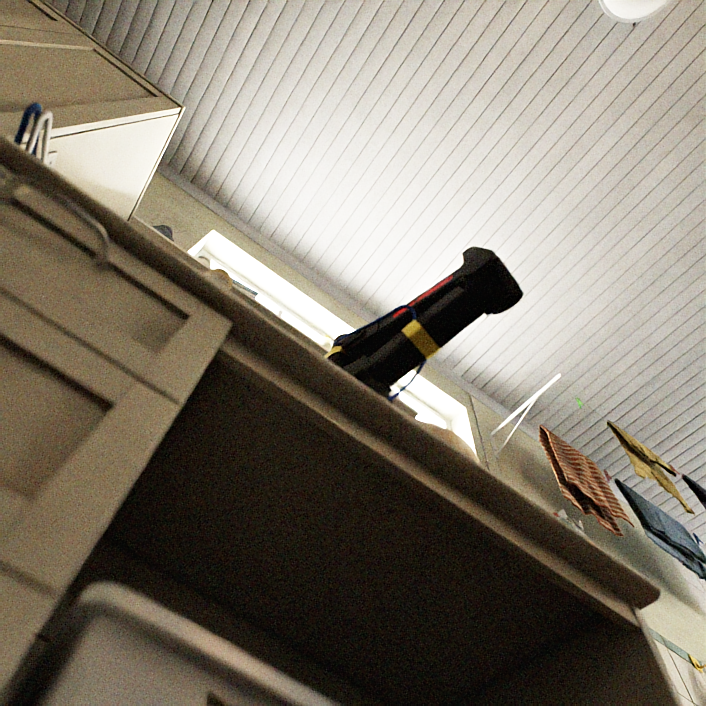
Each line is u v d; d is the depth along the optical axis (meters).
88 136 1.231
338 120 2.327
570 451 2.383
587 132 2.211
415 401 2.607
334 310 2.555
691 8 1.988
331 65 2.237
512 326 2.634
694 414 2.701
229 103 2.362
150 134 1.598
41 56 1.345
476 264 0.862
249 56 2.268
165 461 0.902
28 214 0.670
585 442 2.863
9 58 1.221
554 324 2.595
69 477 0.429
